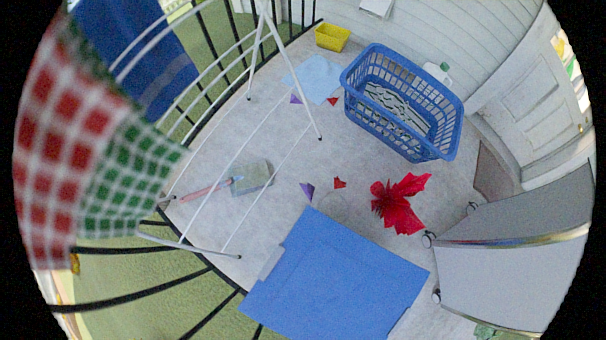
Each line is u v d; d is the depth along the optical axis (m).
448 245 0.528
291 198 0.791
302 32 0.988
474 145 0.890
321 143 0.866
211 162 0.833
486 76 0.620
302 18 0.890
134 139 0.172
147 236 0.333
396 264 0.426
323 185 0.809
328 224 0.462
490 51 0.478
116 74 0.203
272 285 0.411
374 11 0.726
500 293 0.219
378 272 0.420
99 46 0.122
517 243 0.206
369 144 0.869
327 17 1.032
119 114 0.087
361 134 0.884
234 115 0.910
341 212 0.775
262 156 0.845
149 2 0.164
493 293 0.252
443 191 0.800
